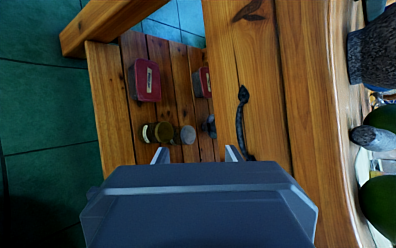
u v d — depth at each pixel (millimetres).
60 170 815
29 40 779
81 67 901
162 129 769
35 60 783
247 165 116
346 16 321
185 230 78
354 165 298
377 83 316
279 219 82
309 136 250
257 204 90
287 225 79
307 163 255
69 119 851
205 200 94
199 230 78
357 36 315
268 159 324
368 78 316
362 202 277
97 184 917
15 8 771
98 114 724
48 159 789
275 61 301
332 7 229
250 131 338
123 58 812
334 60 232
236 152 164
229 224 80
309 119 248
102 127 731
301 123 255
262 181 101
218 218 83
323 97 237
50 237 784
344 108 273
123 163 781
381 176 280
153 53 925
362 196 278
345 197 236
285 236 74
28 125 753
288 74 258
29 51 775
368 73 309
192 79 1112
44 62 802
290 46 253
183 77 1060
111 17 591
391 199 255
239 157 153
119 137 776
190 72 1104
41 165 772
